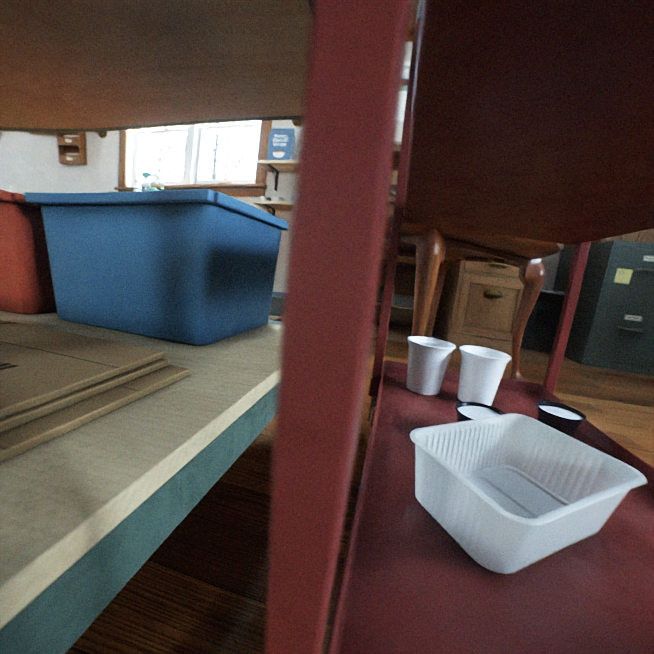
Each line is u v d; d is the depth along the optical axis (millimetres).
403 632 174
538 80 151
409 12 63
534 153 231
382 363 701
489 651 168
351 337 70
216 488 463
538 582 213
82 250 517
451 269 1869
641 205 313
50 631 139
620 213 346
